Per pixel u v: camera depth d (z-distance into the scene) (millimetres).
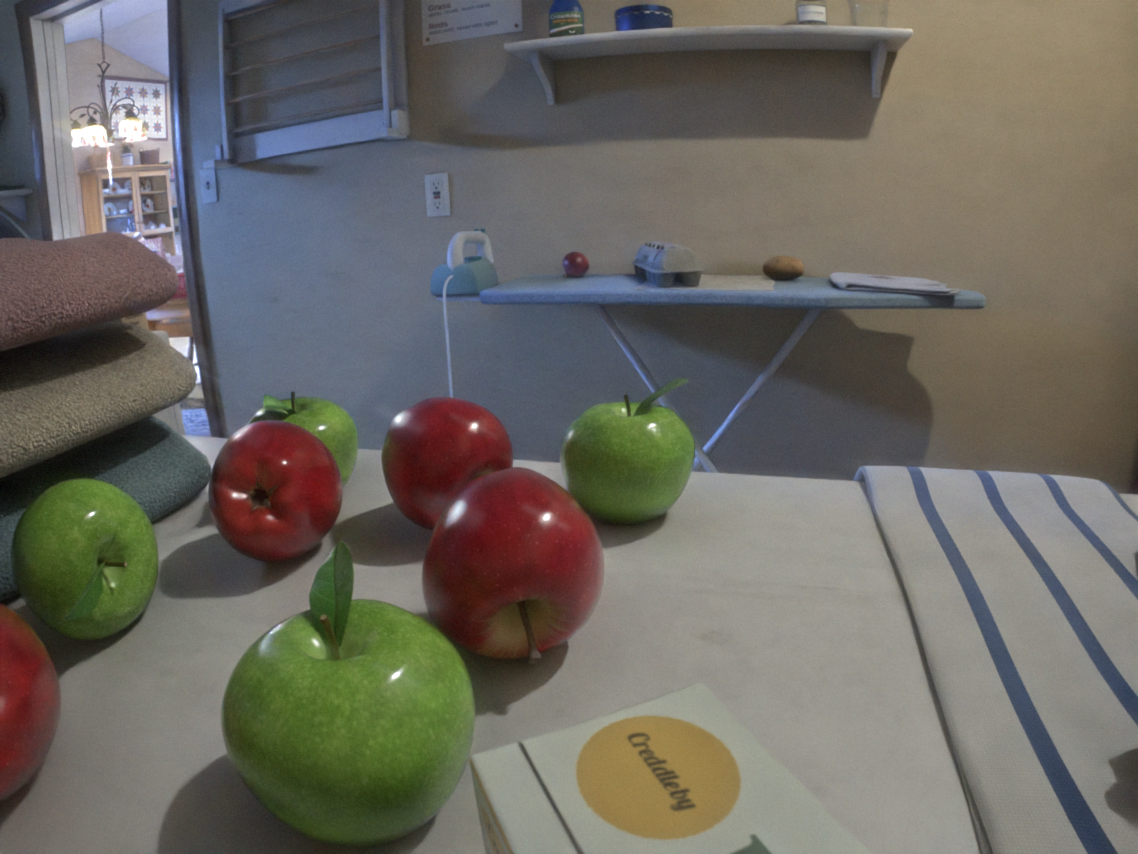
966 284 1455
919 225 1447
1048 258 1370
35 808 185
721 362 1692
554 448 1898
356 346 1976
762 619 300
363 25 1656
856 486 432
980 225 1401
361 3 1636
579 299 1390
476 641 255
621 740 148
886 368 1576
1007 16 1220
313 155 1821
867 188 1458
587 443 377
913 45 1314
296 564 365
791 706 243
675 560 356
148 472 416
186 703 249
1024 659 243
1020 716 212
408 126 1708
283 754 161
